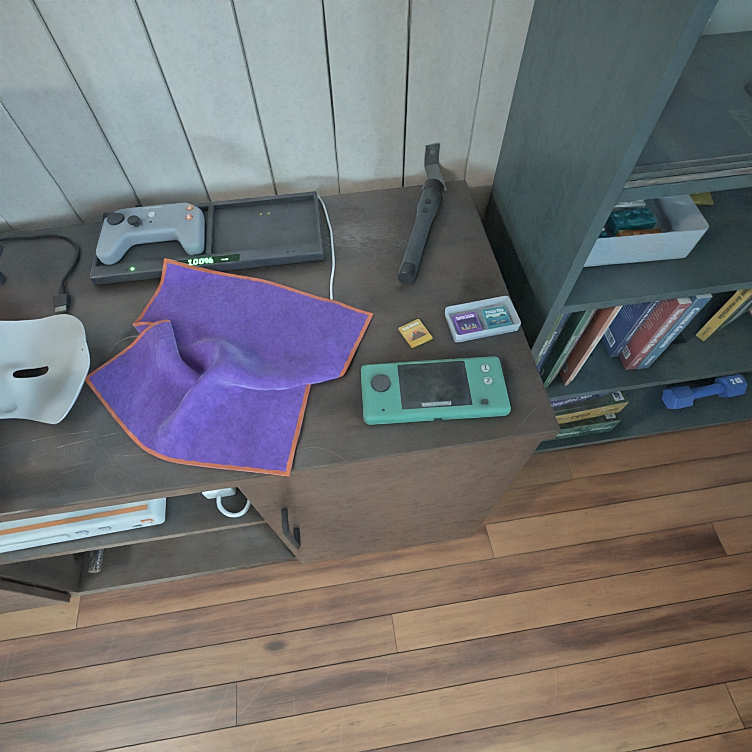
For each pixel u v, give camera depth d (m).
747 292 0.892
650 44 0.427
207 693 1.053
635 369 0.988
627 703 1.033
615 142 0.496
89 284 0.703
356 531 0.900
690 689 1.044
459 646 1.091
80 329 0.612
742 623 1.106
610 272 0.727
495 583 1.157
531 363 0.624
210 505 0.839
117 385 0.613
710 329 0.992
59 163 0.728
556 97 0.599
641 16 0.434
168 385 0.612
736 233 0.764
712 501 1.248
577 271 0.632
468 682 1.056
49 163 0.726
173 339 0.633
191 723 1.026
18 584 0.909
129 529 0.820
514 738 1.005
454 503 0.836
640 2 0.432
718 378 1.280
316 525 0.820
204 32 0.612
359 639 1.101
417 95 0.723
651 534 1.208
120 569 1.092
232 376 0.585
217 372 0.579
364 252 0.728
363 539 0.967
